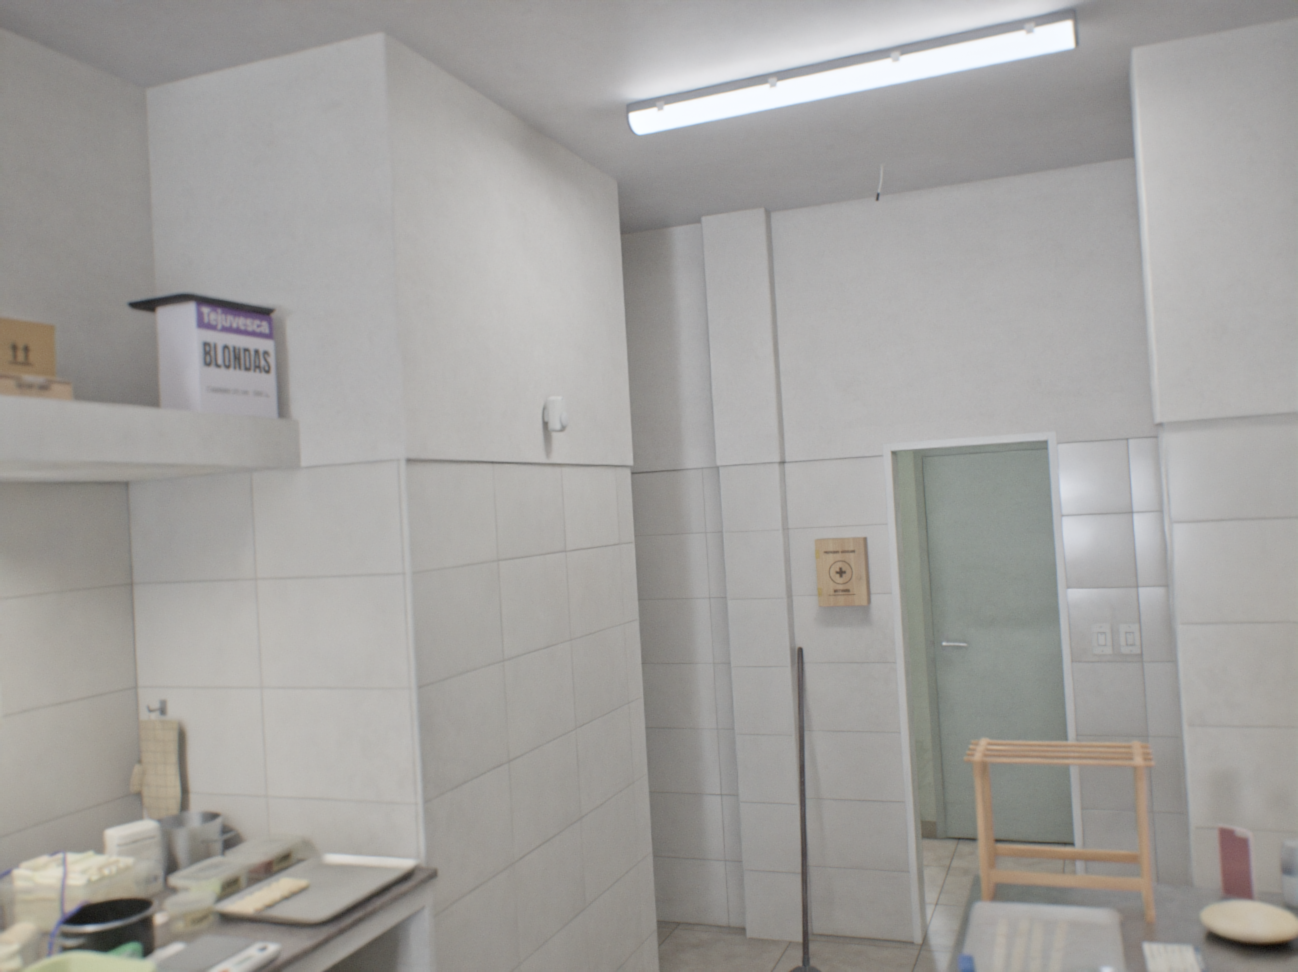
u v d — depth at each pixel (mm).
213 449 2606
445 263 3034
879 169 4278
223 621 3010
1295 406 3065
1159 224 3187
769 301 4729
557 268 3694
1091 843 4372
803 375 4775
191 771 3048
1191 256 3158
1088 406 4371
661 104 3376
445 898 2859
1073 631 4398
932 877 5373
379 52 2826
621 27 2878
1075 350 4388
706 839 4935
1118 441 4341
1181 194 3167
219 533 3016
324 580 2894
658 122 3402
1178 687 3252
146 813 3046
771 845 4728
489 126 3317
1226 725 3133
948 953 4486
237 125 2985
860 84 3169
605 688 3867
